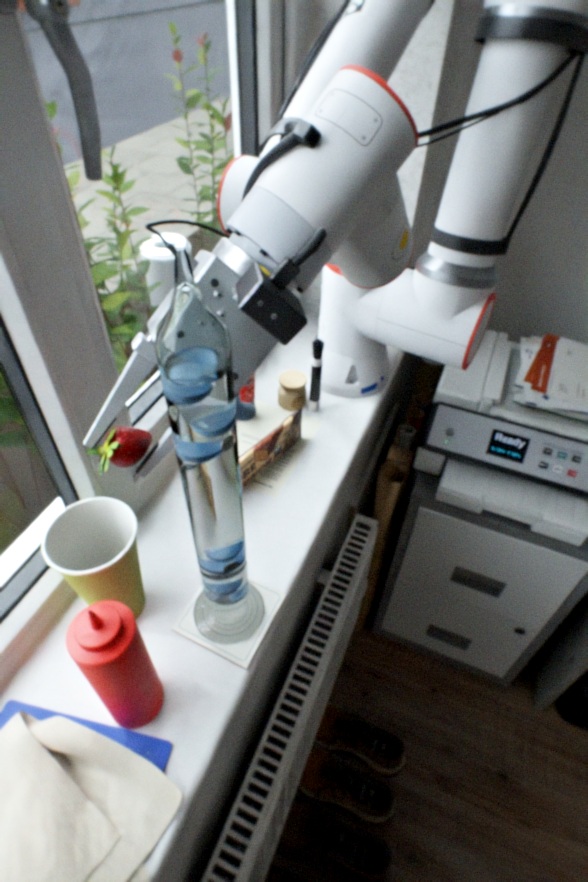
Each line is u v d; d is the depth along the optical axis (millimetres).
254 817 777
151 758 488
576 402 986
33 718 509
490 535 1082
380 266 479
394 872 1164
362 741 1259
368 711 1405
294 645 1017
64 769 475
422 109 751
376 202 392
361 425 827
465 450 1030
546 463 985
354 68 353
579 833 1220
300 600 924
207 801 693
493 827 1226
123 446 413
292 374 838
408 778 1295
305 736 925
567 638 1325
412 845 1199
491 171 620
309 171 355
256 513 699
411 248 502
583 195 1111
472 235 660
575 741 1359
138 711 481
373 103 348
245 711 755
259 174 379
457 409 1038
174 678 543
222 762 710
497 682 1453
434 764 1317
